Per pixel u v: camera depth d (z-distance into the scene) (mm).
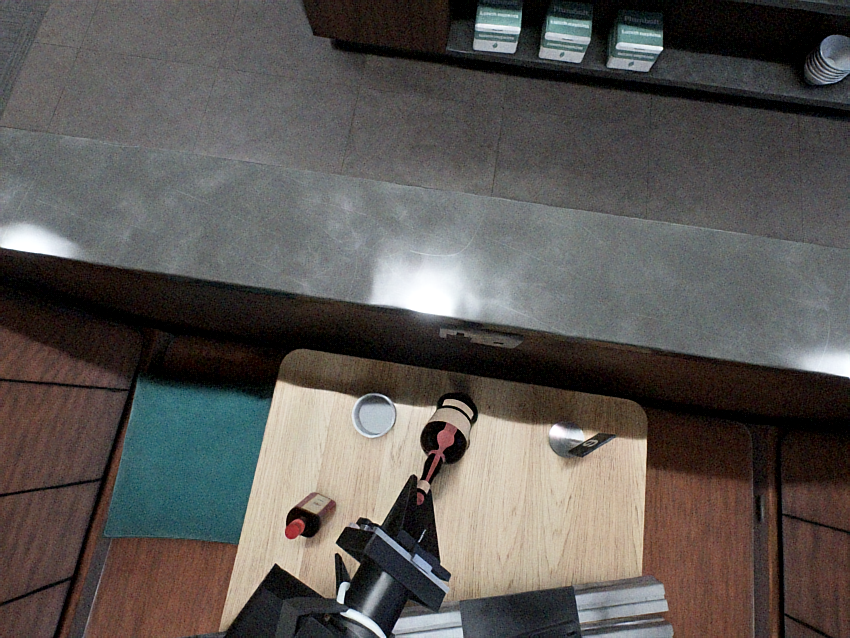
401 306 454
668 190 1749
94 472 993
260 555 772
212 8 1933
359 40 1768
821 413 924
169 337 1185
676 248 471
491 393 837
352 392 836
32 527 862
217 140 1785
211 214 476
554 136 1800
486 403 833
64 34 1897
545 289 459
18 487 826
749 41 1716
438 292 458
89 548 1019
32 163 488
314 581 763
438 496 795
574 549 777
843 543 868
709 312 455
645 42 1608
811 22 1606
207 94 1834
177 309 901
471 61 1856
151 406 1004
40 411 850
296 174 487
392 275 462
